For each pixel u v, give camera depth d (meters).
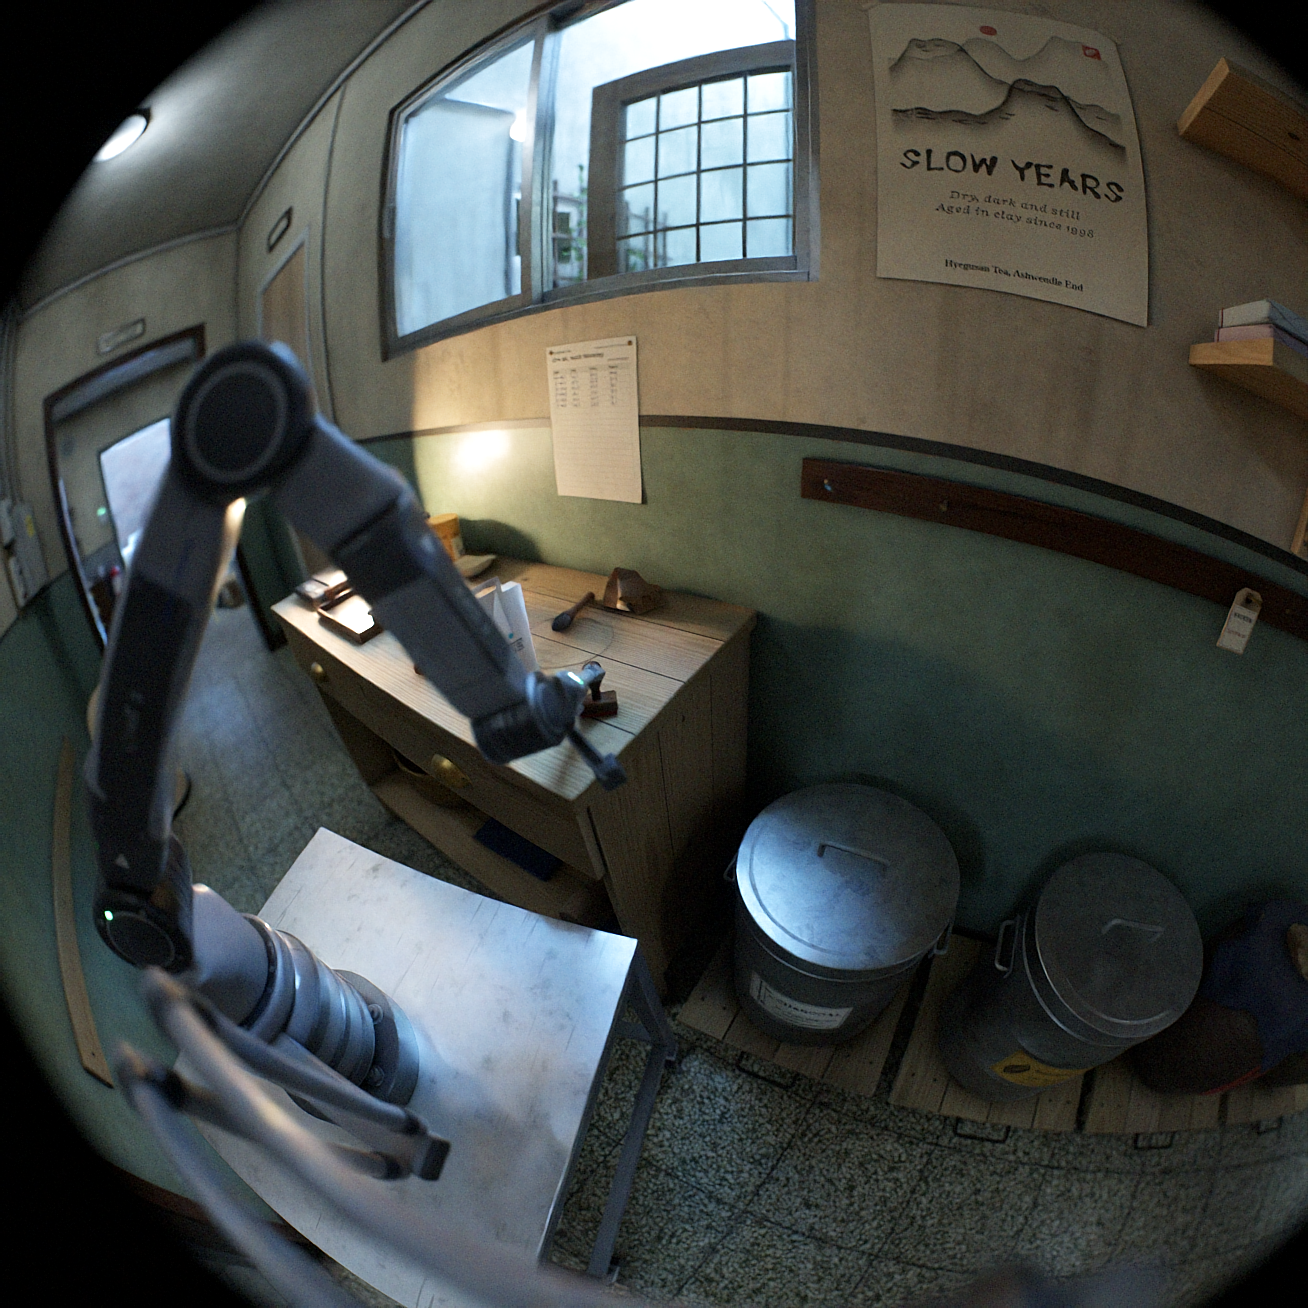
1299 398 0.230
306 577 1.984
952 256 0.458
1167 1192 0.316
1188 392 0.395
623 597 0.829
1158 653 0.573
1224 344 0.276
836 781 0.988
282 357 0.138
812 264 0.557
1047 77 0.225
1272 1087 0.342
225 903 0.240
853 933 0.604
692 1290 0.389
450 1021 0.415
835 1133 0.716
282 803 1.359
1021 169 0.344
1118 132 0.233
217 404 0.121
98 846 0.107
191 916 0.192
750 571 0.839
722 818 1.025
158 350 0.973
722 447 0.747
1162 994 0.428
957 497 0.612
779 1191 0.605
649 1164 0.655
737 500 0.783
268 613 2.192
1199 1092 0.399
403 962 0.465
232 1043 0.088
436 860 1.284
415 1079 0.339
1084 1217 0.374
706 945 1.134
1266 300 0.186
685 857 0.886
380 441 1.144
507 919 0.545
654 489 0.841
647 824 0.711
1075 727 0.695
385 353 0.991
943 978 0.919
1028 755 0.761
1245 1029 0.352
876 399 0.611
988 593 0.671
